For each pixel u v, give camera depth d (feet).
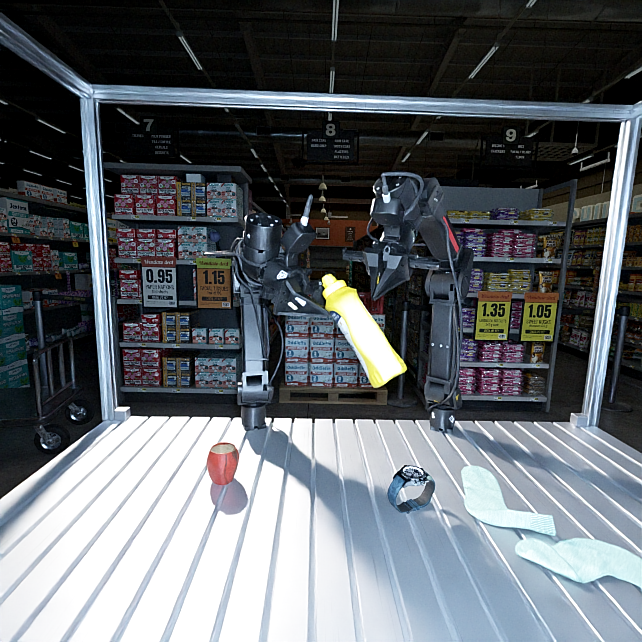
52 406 8.351
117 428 3.050
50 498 2.155
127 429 3.037
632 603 1.573
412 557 1.789
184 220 10.410
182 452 2.700
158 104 2.879
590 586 1.652
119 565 1.700
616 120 2.977
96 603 1.512
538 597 1.590
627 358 15.948
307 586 1.615
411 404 11.407
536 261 10.650
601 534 1.976
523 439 3.037
